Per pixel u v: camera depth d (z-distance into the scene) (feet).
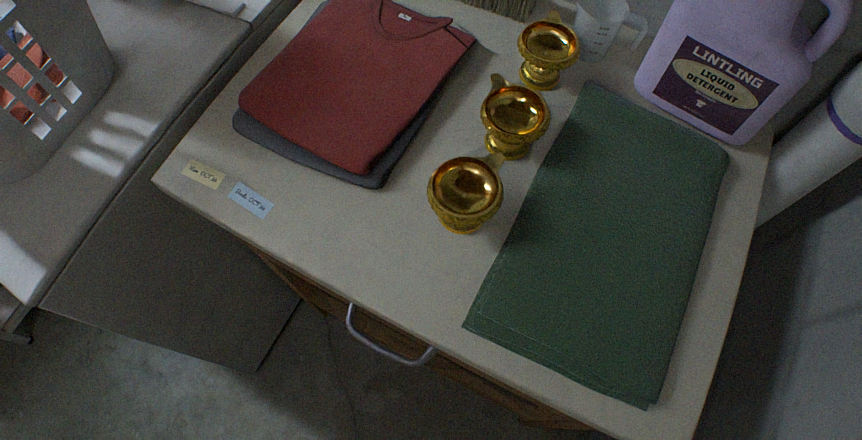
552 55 2.053
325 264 1.860
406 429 4.331
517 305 1.710
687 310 1.757
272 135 2.039
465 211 1.759
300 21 2.363
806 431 1.628
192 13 2.356
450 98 2.150
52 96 1.862
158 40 2.290
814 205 2.313
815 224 2.230
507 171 2.001
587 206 1.863
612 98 2.020
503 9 2.315
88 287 2.062
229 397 4.452
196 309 3.044
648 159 1.941
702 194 1.872
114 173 1.986
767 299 2.404
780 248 2.500
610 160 1.941
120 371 4.542
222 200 1.975
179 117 2.176
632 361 1.618
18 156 1.846
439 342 1.739
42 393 4.438
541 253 1.786
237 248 3.208
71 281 1.947
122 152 2.028
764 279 2.535
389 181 1.993
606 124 2.002
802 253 2.245
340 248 1.884
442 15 2.354
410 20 2.244
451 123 2.097
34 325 4.727
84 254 1.963
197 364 4.576
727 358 2.544
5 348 4.622
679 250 1.779
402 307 1.790
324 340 4.665
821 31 1.474
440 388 4.472
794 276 2.232
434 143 2.059
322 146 1.948
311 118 2.016
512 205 1.941
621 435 1.593
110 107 2.132
